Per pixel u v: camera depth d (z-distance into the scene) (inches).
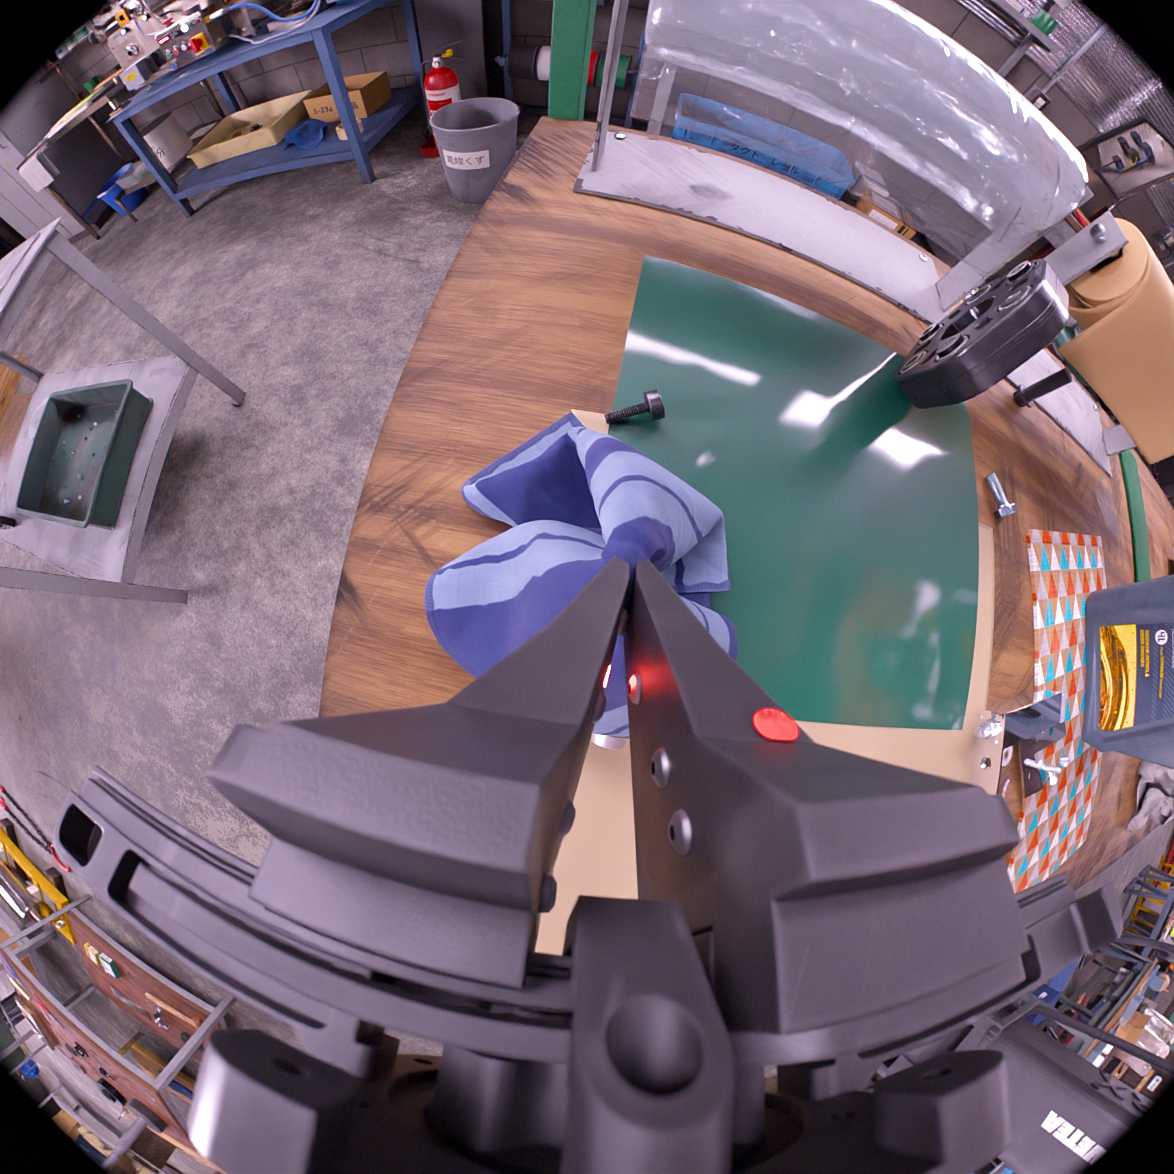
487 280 8.75
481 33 25.53
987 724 8.69
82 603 32.41
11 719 26.92
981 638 9.49
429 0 18.54
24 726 27.68
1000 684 9.51
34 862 23.78
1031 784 9.18
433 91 31.63
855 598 8.98
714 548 8.04
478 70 32.17
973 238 47.34
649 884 2.35
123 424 23.55
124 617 33.60
